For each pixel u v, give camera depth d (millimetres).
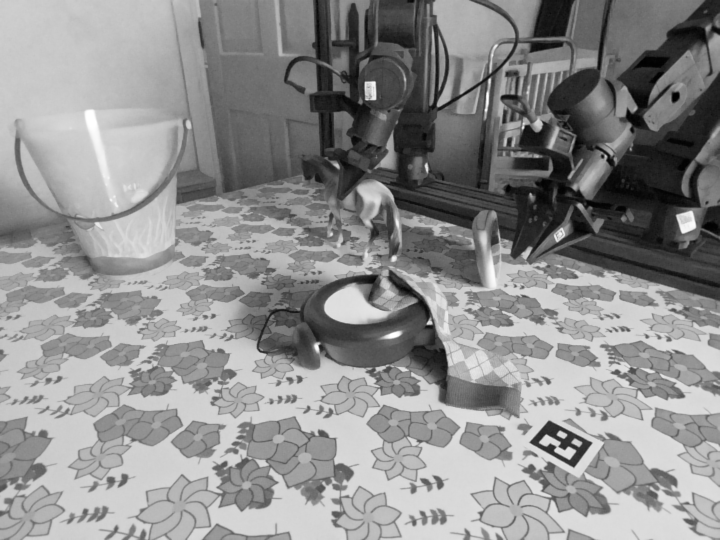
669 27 3253
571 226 588
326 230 903
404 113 925
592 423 447
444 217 925
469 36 2942
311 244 844
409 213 981
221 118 1970
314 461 412
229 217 980
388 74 603
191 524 362
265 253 812
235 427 450
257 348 522
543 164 2037
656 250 697
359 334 474
